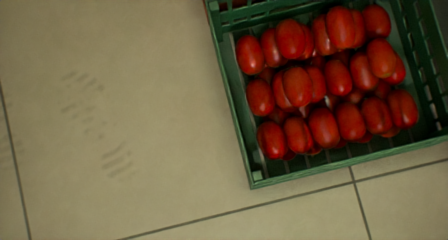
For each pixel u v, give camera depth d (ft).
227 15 3.688
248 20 3.880
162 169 3.905
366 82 3.684
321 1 3.888
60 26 4.059
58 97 3.987
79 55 4.028
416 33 3.682
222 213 3.859
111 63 4.016
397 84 3.715
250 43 3.697
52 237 3.852
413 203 3.849
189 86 3.985
